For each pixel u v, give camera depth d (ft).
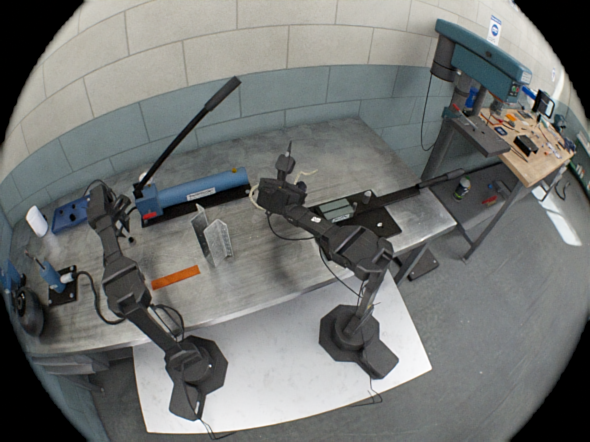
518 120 5.873
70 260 2.514
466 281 5.972
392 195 3.295
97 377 3.937
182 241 2.832
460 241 6.733
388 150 4.010
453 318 5.375
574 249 6.704
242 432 3.830
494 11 3.261
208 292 2.503
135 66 2.497
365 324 2.720
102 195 1.970
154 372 2.435
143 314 1.604
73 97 2.272
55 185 2.926
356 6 2.946
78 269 2.462
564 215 7.878
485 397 4.055
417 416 4.032
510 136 5.031
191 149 3.779
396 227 3.047
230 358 2.664
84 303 2.229
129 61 2.404
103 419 3.292
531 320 5.141
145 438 3.337
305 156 3.780
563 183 9.479
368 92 4.250
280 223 3.054
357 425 4.001
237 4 2.459
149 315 1.685
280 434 3.865
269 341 2.821
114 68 2.358
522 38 4.018
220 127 3.724
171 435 3.543
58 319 2.025
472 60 2.984
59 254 2.535
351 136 4.159
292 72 3.503
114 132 2.979
